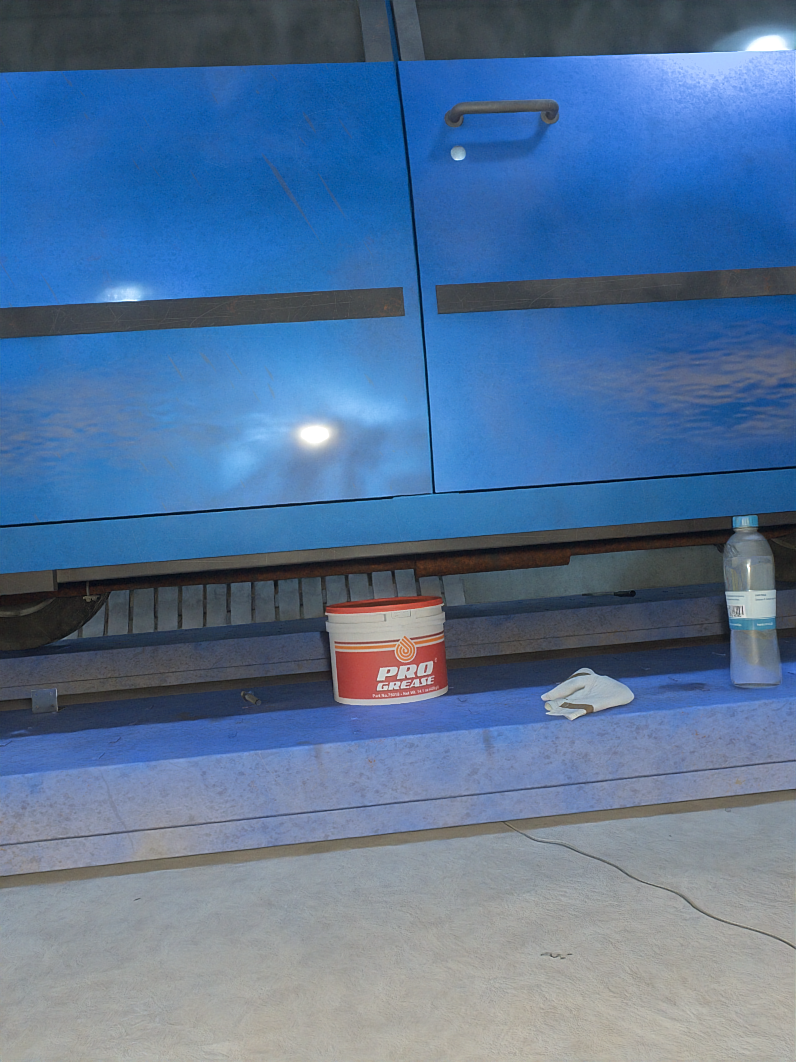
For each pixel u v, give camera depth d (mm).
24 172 1159
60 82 1197
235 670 2441
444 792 1043
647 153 1235
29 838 999
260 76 1222
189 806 1016
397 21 1276
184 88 1208
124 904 923
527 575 4771
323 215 1183
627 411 1219
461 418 1197
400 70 1241
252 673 2445
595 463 1223
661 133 1244
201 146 1186
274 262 1172
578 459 1220
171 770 1015
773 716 1082
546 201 1212
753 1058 576
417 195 1198
